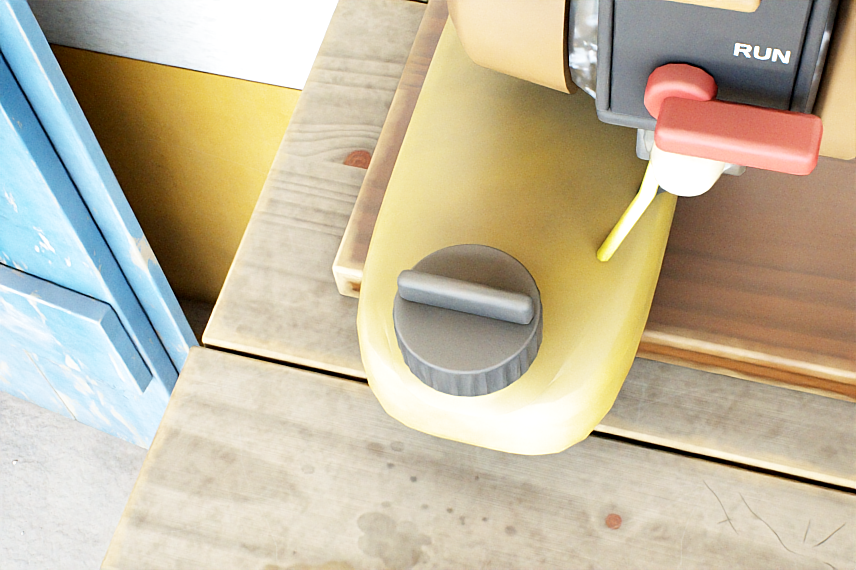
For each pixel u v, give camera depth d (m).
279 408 0.552
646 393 0.542
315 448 0.542
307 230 0.593
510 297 0.423
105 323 1.098
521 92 0.518
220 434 0.549
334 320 0.570
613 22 0.345
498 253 0.445
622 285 0.475
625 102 0.369
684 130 0.343
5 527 1.408
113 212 1.003
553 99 0.515
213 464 0.543
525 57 0.449
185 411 0.555
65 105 0.898
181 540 0.528
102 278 1.064
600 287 0.474
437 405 0.456
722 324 0.529
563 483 0.526
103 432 1.451
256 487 0.536
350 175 0.605
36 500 1.420
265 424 0.549
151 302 1.125
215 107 1.172
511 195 0.495
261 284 0.582
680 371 0.545
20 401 1.477
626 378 0.546
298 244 0.590
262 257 0.588
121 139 1.263
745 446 0.528
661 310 0.534
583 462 0.530
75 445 1.446
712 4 0.299
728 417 0.534
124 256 1.066
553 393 0.459
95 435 1.450
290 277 0.582
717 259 0.544
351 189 0.601
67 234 1.012
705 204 0.556
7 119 0.891
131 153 1.280
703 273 0.541
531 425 0.465
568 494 0.524
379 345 0.473
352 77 0.632
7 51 0.862
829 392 0.530
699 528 0.513
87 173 0.965
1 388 1.460
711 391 0.540
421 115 0.520
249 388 0.558
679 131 0.343
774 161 0.340
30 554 1.391
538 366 0.457
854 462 0.521
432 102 0.521
